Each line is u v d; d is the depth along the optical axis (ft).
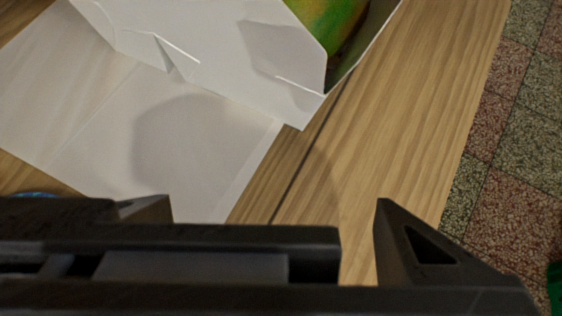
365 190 0.991
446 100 1.131
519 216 3.957
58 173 0.978
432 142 1.064
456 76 1.173
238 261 0.270
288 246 0.272
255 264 0.268
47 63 1.134
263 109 1.050
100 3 0.921
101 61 1.145
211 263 0.268
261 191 0.979
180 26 0.844
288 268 0.284
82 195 0.956
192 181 0.981
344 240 0.930
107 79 1.116
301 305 0.230
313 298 0.234
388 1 0.783
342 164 1.023
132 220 0.355
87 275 0.290
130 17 0.913
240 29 0.752
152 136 1.036
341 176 1.007
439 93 1.141
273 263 0.269
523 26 5.201
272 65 0.813
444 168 1.029
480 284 0.346
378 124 1.084
